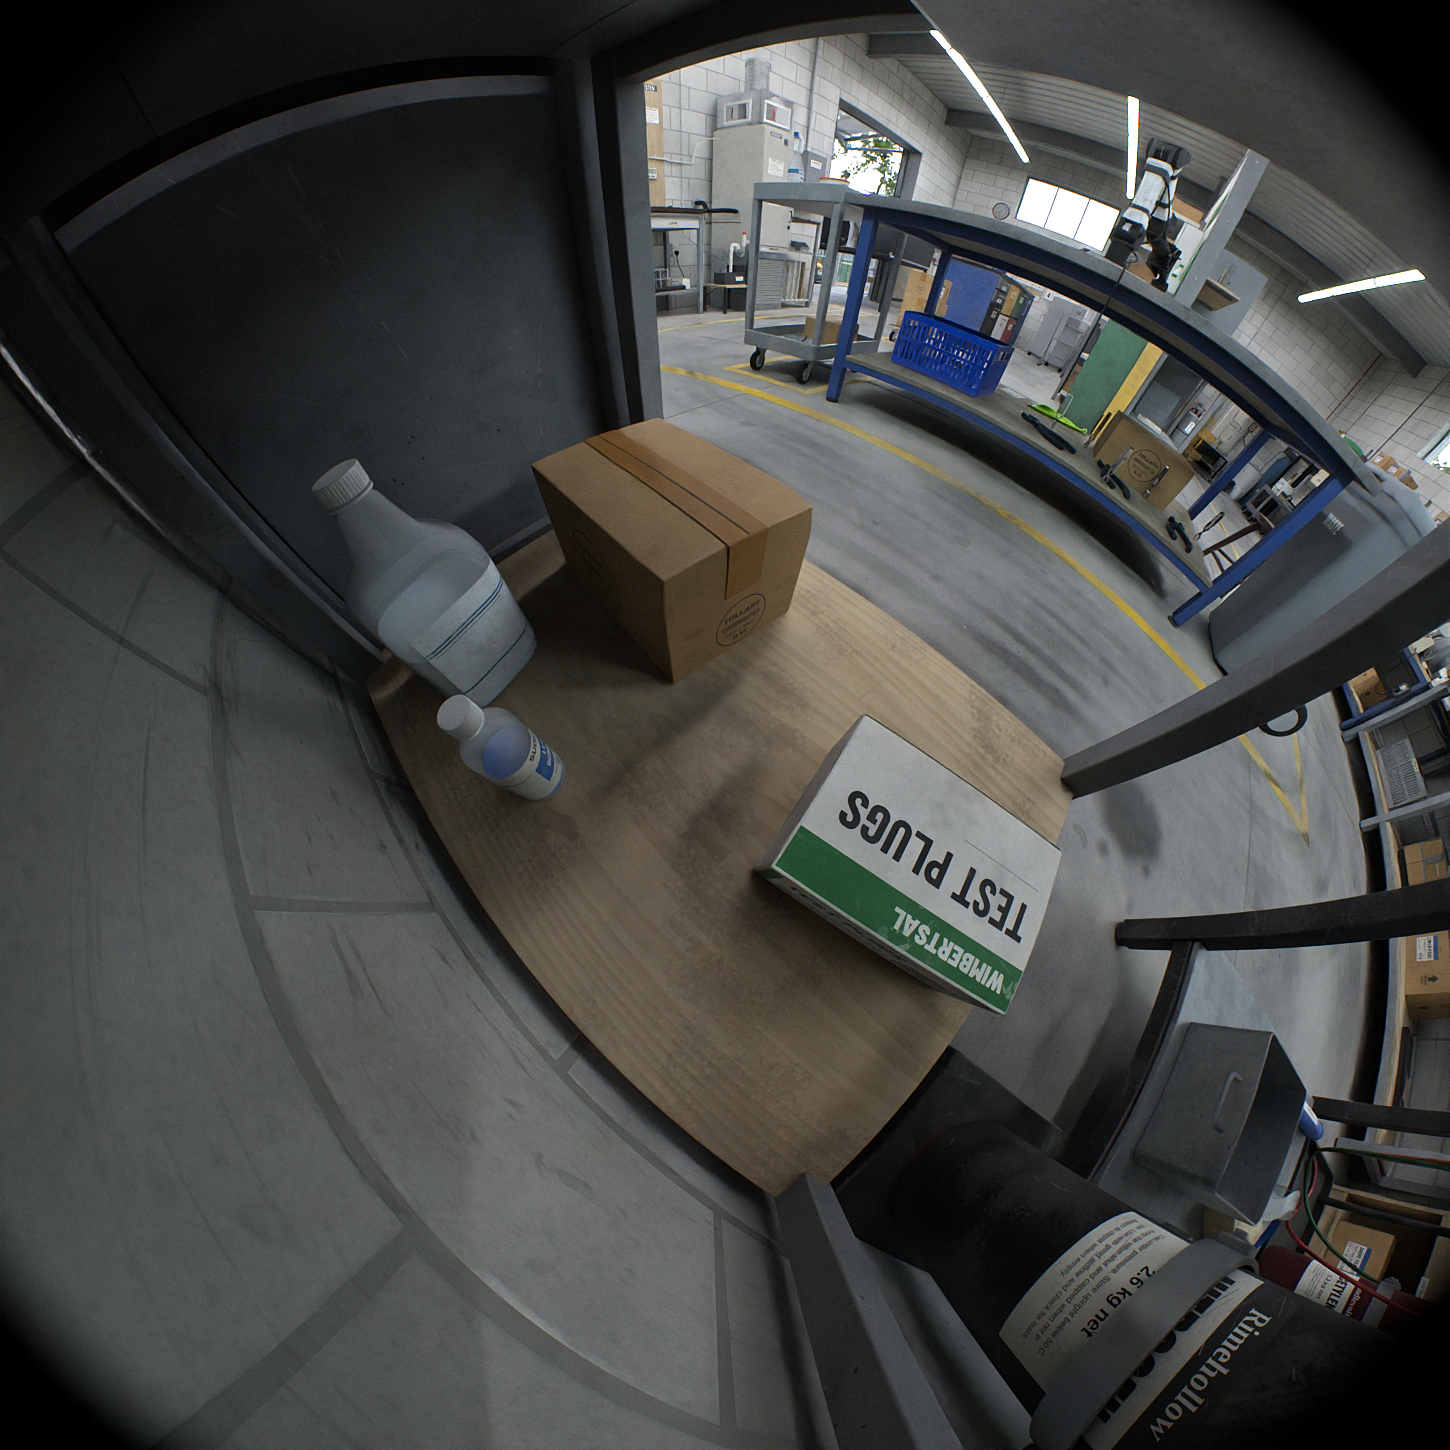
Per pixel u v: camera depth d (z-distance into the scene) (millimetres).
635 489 334
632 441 382
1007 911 237
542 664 444
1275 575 489
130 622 99
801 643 462
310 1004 117
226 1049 60
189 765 123
